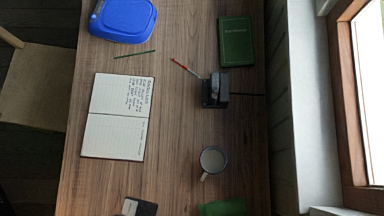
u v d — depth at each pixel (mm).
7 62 1887
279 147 878
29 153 1737
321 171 644
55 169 1705
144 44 1050
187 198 914
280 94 882
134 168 946
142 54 1041
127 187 933
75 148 973
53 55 1376
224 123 964
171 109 986
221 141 950
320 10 707
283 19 861
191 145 953
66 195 938
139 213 891
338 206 625
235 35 1018
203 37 1043
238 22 1029
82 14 1093
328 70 697
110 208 921
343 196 622
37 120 1304
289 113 751
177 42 1045
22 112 1317
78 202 931
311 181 640
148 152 955
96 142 961
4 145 1757
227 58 999
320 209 569
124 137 959
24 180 1701
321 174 642
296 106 681
